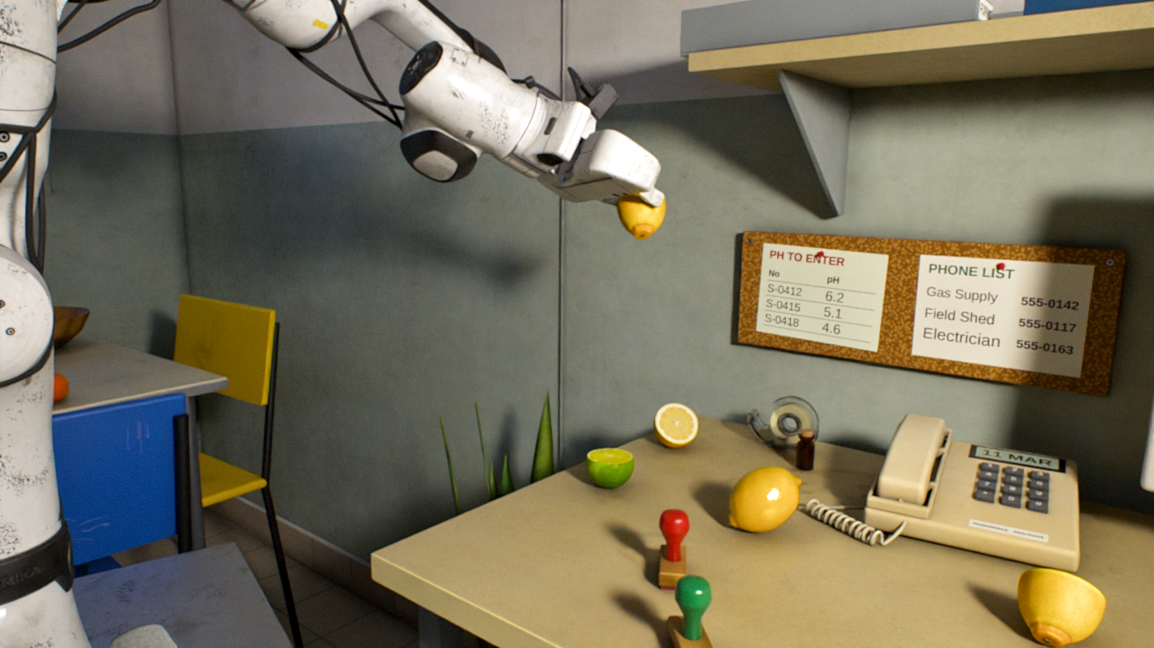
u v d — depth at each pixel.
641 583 0.729
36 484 0.609
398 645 1.880
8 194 0.606
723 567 0.761
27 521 0.604
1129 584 0.737
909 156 1.074
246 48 2.119
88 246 2.285
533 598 0.700
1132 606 0.698
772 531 0.842
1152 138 0.902
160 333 2.474
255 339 1.729
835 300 1.144
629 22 1.333
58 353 1.661
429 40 0.901
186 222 2.478
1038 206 0.984
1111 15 0.681
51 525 0.629
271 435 1.734
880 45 0.806
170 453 1.042
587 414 1.509
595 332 1.469
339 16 0.756
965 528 0.794
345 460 2.071
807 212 1.176
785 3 0.878
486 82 0.825
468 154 0.881
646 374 1.406
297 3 0.726
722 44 0.934
